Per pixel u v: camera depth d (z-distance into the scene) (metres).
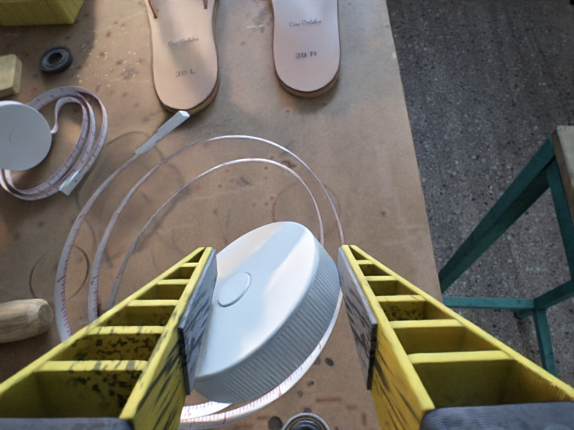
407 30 1.598
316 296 0.100
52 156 0.348
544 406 0.052
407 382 0.058
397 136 0.322
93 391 0.062
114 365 0.061
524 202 0.479
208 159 0.330
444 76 1.481
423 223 0.288
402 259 0.278
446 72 1.488
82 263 0.301
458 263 0.700
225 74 0.368
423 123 1.401
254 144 0.332
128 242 0.305
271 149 0.328
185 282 0.092
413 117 1.416
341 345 0.258
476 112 1.400
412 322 0.074
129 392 0.062
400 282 0.092
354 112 0.336
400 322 0.074
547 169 0.405
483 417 0.050
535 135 1.338
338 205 0.299
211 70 0.361
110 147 0.345
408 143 0.318
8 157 0.319
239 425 0.244
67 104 0.372
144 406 0.055
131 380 0.061
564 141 0.376
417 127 1.396
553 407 0.052
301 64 0.354
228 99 0.355
